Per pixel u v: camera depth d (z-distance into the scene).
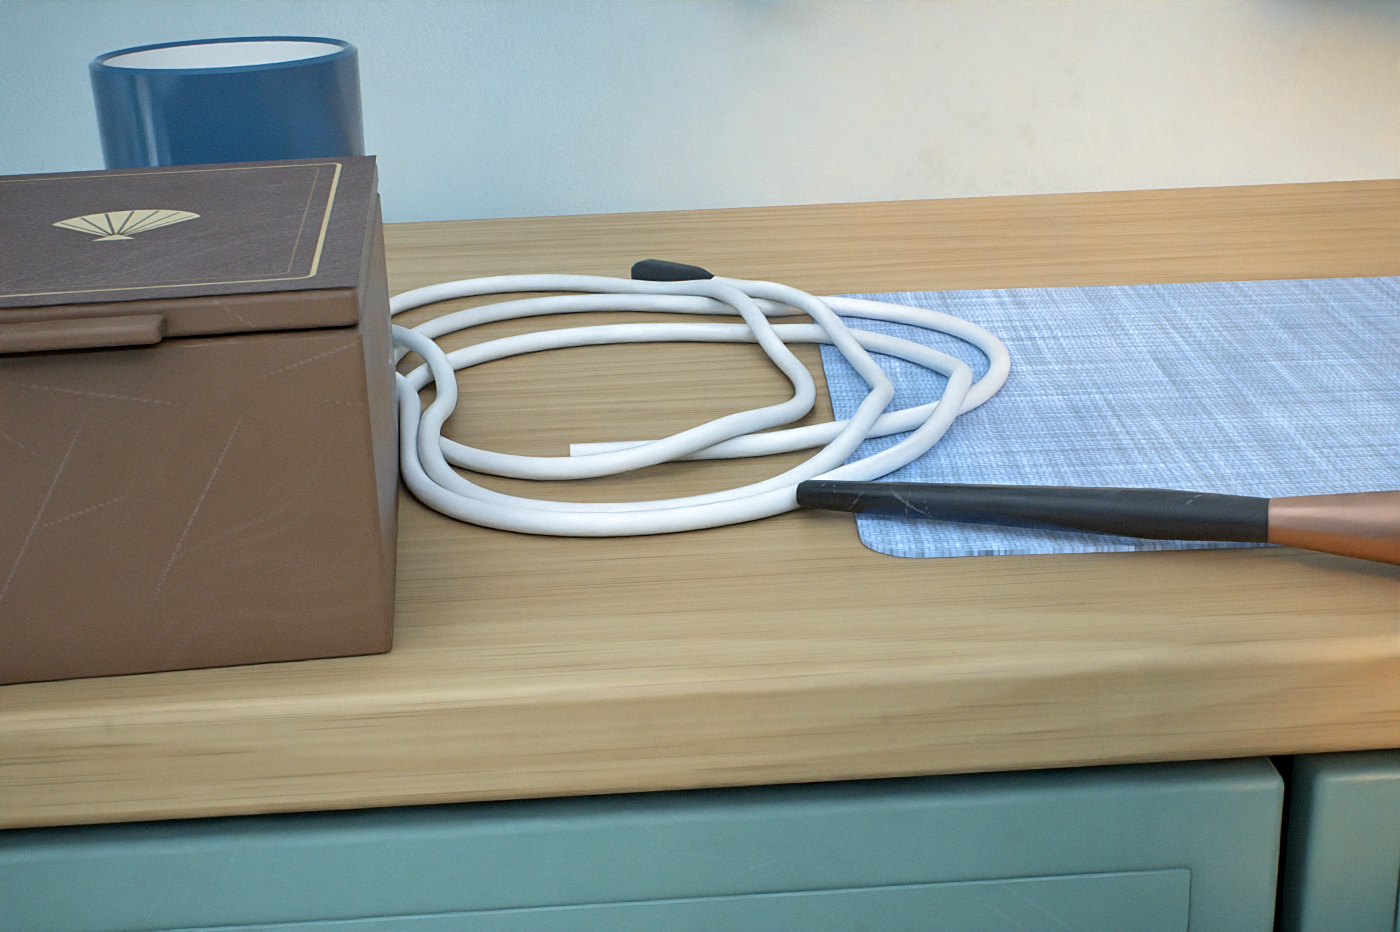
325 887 0.412
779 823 0.413
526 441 0.546
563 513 0.473
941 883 0.420
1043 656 0.403
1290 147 0.862
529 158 0.843
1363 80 0.854
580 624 0.425
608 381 0.598
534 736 0.398
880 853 0.417
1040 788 0.417
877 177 0.855
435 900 0.415
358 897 0.413
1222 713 0.406
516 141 0.840
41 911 0.410
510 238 0.794
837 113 0.845
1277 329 0.624
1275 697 0.406
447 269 0.746
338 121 0.574
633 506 0.477
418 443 0.518
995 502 0.458
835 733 0.402
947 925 0.423
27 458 0.389
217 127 0.553
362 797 0.401
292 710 0.394
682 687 0.398
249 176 0.501
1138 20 0.839
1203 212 0.799
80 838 0.409
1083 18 0.838
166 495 0.395
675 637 0.417
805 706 0.400
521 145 0.841
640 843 0.413
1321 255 0.723
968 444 0.526
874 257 0.742
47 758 0.393
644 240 0.783
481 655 0.411
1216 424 0.536
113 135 0.565
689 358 0.620
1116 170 0.861
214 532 0.399
